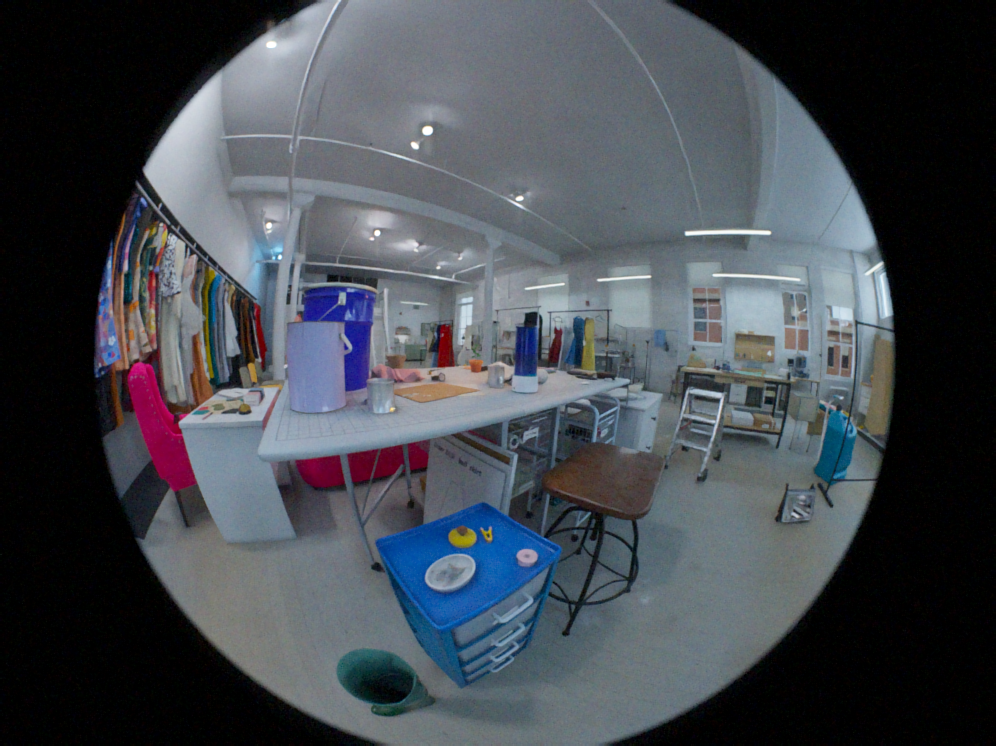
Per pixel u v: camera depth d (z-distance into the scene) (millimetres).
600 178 3403
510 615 290
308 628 352
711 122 1171
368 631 470
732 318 4148
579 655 412
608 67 1056
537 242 6997
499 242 6204
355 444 400
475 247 7662
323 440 381
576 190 3960
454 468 906
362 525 817
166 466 360
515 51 1064
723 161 1736
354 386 780
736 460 1672
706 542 838
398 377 1040
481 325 11130
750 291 3662
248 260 4242
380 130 2229
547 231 6131
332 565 782
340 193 3394
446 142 2744
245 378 2013
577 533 1234
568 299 7955
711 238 4257
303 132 1702
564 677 314
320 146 2159
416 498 1362
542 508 1023
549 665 386
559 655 430
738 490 1196
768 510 788
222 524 532
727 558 631
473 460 833
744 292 3801
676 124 1547
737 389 3765
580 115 1992
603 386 1108
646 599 619
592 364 4253
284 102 974
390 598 691
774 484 1015
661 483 1654
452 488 900
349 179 3298
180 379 1053
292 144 1520
